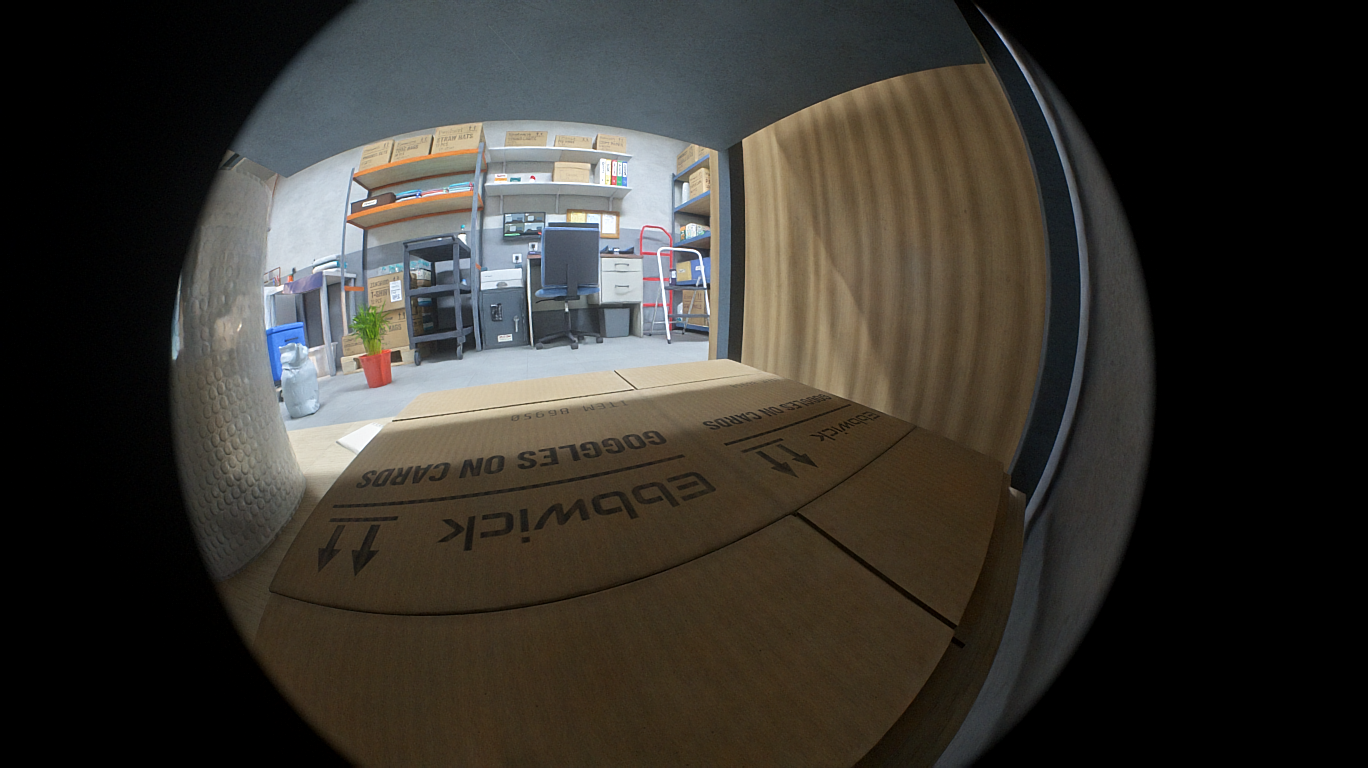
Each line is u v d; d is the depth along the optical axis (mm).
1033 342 163
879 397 424
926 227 285
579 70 218
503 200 2182
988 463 141
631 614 85
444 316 2242
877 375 424
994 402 230
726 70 223
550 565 105
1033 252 132
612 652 69
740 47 175
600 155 2245
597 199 2575
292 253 1092
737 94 274
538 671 57
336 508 96
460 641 60
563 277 1882
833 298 488
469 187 1716
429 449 186
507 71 186
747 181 628
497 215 2205
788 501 147
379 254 1740
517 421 250
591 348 2087
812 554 108
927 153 230
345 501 105
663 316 3258
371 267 1731
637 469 183
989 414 238
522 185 2027
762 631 75
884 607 70
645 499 154
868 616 69
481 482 156
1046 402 104
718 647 71
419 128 230
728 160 465
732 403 303
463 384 1195
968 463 148
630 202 2727
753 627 77
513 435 222
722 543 121
